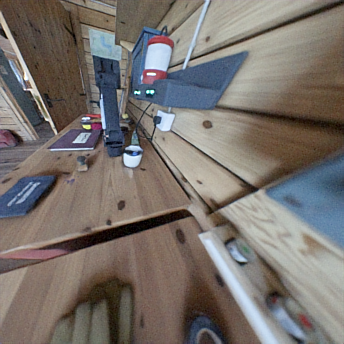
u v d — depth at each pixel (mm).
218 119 203
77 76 1177
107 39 1131
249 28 154
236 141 174
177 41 321
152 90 217
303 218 67
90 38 1097
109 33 1107
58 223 192
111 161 373
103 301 142
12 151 1379
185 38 286
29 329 128
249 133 157
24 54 529
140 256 195
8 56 2138
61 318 130
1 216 187
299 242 110
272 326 97
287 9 120
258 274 125
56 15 779
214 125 211
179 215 336
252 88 152
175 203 251
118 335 128
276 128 131
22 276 163
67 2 917
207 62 210
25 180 254
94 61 308
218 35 198
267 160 139
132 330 132
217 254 147
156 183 302
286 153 124
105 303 141
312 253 103
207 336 135
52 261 179
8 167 1125
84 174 306
